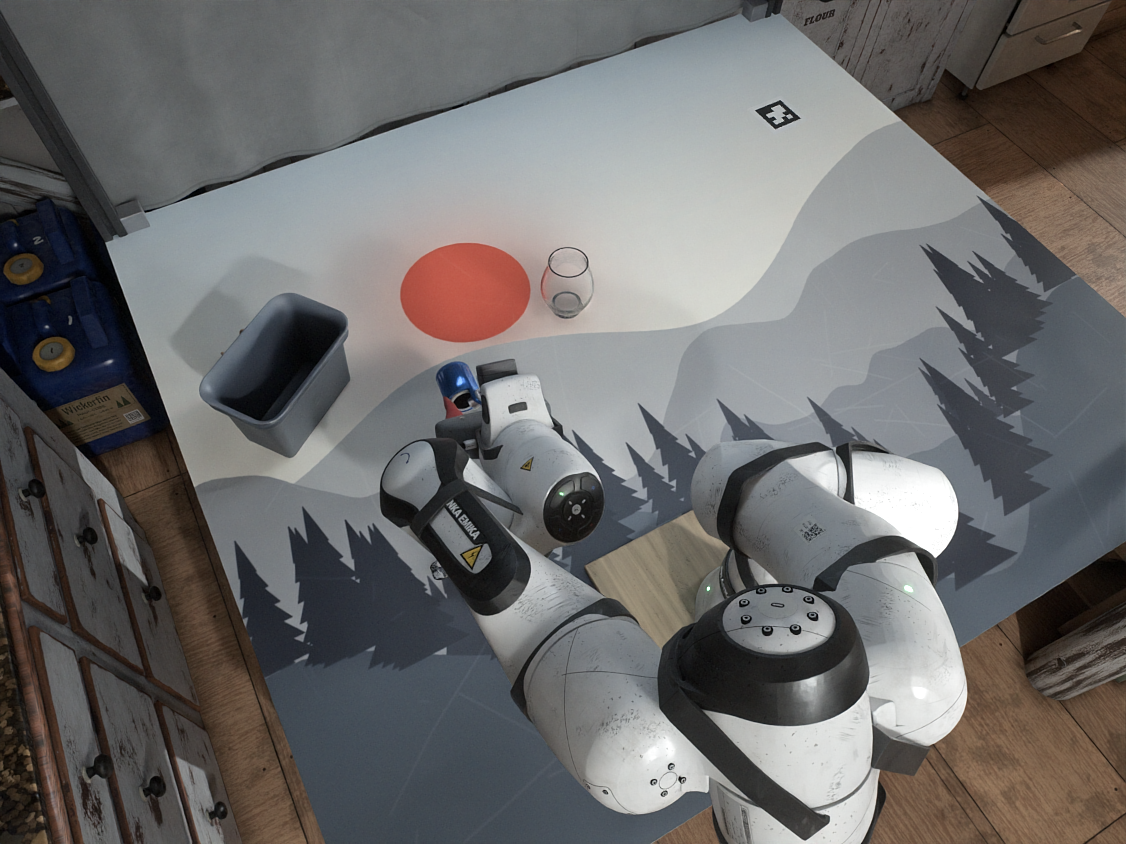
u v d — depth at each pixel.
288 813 1.755
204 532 2.085
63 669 1.217
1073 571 1.160
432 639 1.096
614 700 0.548
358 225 1.481
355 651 1.086
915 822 1.766
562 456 0.814
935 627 0.574
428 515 0.728
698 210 1.514
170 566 2.037
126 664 1.508
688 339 1.361
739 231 1.489
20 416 1.552
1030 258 1.467
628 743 0.531
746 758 0.500
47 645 1.200
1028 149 2.883
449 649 1.090
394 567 1.147
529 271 1.431
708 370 1.329
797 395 1.307
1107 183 2.801
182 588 2.008
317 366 1.152
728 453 0.801
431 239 1.466
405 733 1.034
